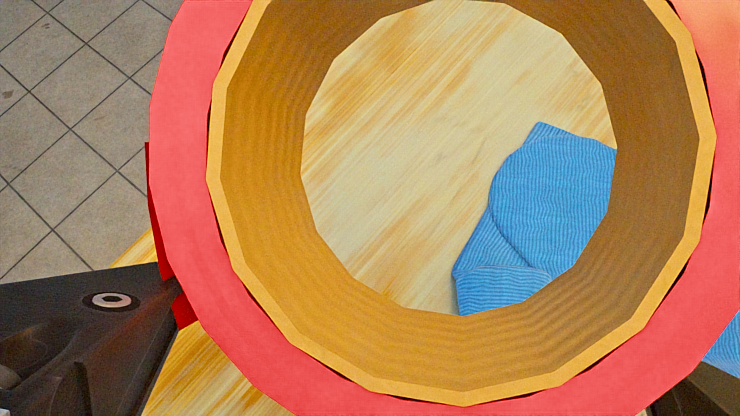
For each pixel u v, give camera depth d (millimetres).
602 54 124
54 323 80
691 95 90
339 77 433
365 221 382
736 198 91
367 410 102
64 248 1366
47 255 1363
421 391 100
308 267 128
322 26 123
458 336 131
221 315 104
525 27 437
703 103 90
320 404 103
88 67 1594
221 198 102
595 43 123
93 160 1463
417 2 140
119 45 1617
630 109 122
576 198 368
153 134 102
